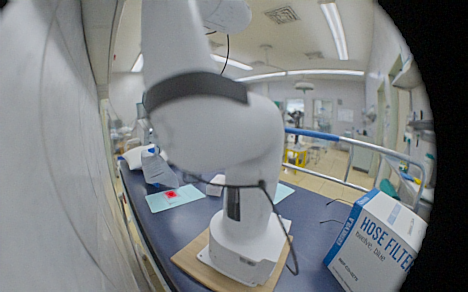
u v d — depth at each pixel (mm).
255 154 139
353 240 117
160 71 88
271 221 230
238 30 168
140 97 5043
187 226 356
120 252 358
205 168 111
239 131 100
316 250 209
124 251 453
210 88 80
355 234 117
